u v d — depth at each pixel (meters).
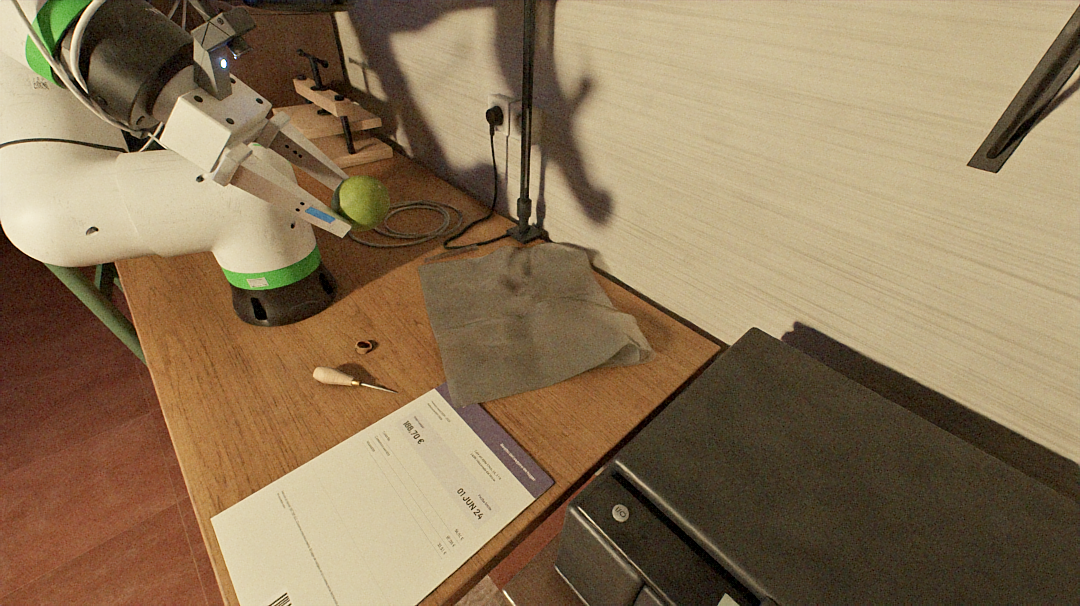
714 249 0.668
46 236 0.488
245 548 0.421
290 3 0.733
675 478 0.368
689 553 0.335
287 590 0.396
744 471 0.378
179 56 0.363
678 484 0.364
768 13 0.494
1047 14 0.355
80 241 0.504
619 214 0.780
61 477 1.216
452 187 1.102
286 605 0.387
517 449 0.524
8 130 0.484
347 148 1.185
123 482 1.216
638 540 0.340
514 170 0.949
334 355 0.629
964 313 0.474
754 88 0.536
